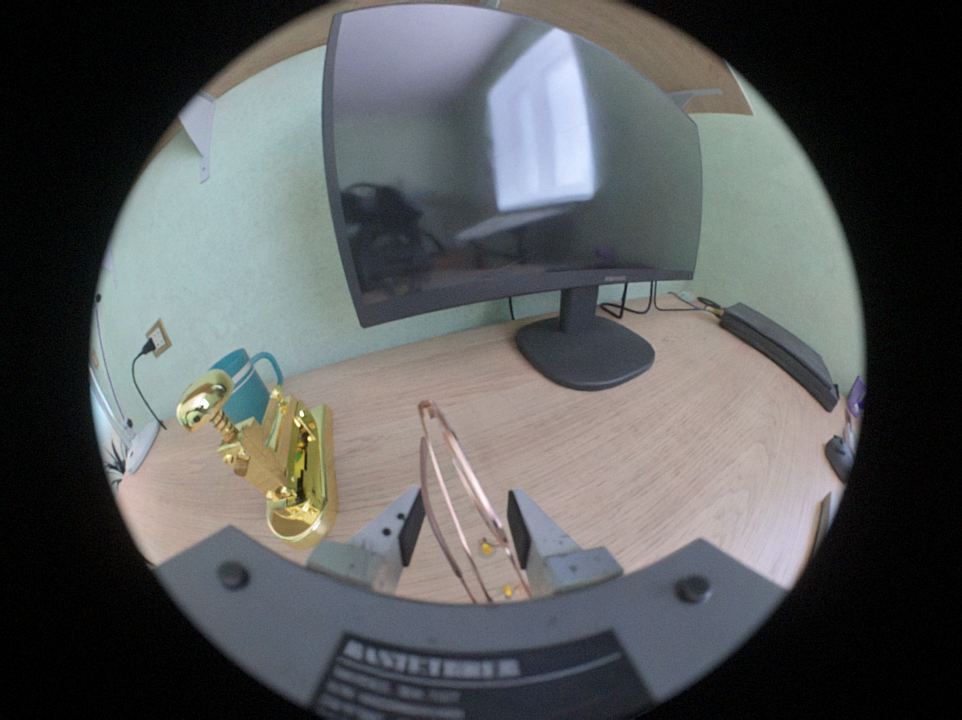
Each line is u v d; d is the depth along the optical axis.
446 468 0.164
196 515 0.069
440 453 0.176
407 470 0.163
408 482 0.154
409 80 0.067
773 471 0.069
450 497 0.143
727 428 0.136
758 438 0.107
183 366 0.202
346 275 0.135
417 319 0.372
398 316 0.164
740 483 0.086
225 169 0.103
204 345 0.220
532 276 0.183
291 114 0.111
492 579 0.092
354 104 0.067
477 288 0.174
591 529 0.109
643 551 0.085
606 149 0.129
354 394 0.250
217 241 0.161
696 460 0.125
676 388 0.202
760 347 0.219
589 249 0.185
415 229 0.135
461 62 0.063
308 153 0.168
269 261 0.228
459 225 0.143
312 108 0.121
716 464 0.113
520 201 0.144
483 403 0.224
